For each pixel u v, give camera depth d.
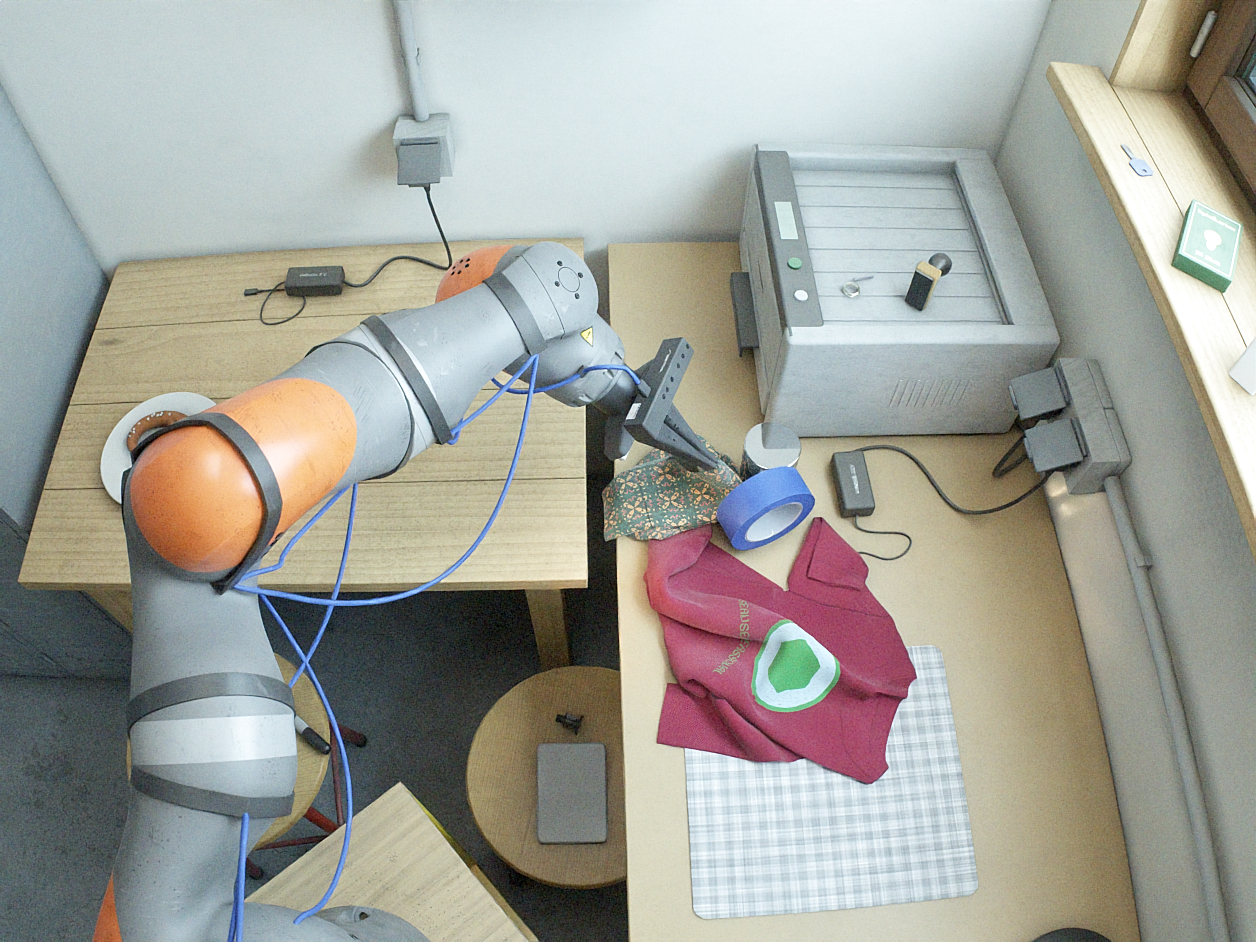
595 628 1.952
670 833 1.027
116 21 1.103
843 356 1.141
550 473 1.273
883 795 1.045
